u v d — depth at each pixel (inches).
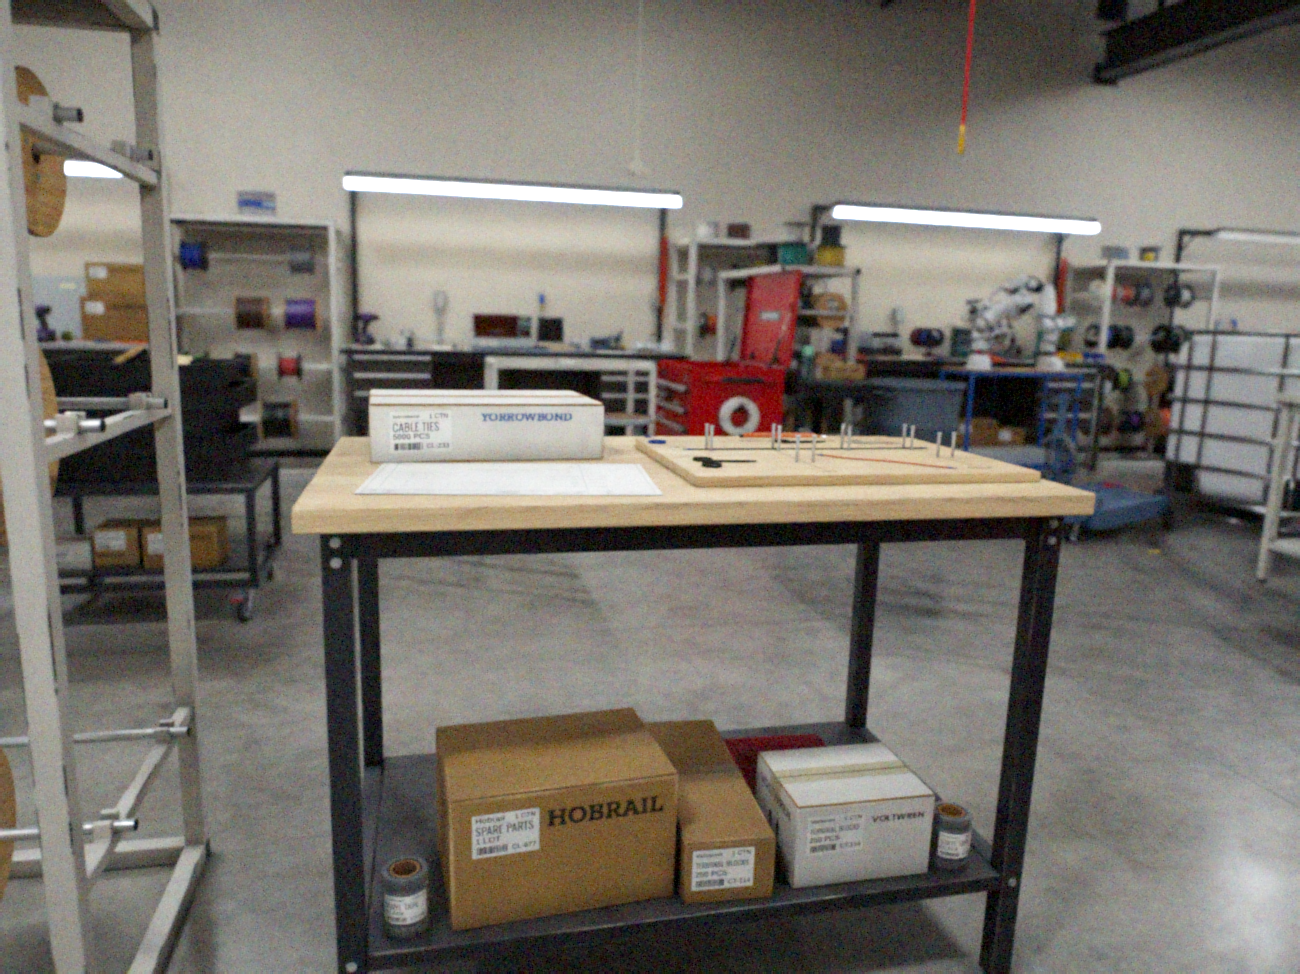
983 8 296.92
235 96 252.41
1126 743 102.46
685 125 282.00
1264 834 84.24
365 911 53.53
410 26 259.29
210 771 90.44
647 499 50.92
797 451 61.05
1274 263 340.92
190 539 130.65
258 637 127.75
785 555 181.42
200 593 146.48
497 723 63.76
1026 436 325.80
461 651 124.87
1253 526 221.80
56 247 249.10
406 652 123.88
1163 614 150.07
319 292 266.73
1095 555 188.52
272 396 268.98
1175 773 95.69
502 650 125.71
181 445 70.43
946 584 164.19
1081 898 74.11
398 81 261.22
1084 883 76.15
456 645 127.07
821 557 180.66
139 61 64.20
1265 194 334.52
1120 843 82.27
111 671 114.24
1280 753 100.84
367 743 74.63
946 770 95.18
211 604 141.25
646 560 174.66
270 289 263.54
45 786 46.90
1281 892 75.41
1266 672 125.23
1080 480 282.94
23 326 42.95
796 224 224.58
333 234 242.96
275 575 157.64
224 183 255.77
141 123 64.94
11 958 63.50
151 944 63.23
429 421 60.87
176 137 250.93
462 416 61.43
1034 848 81.18
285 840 79.10
